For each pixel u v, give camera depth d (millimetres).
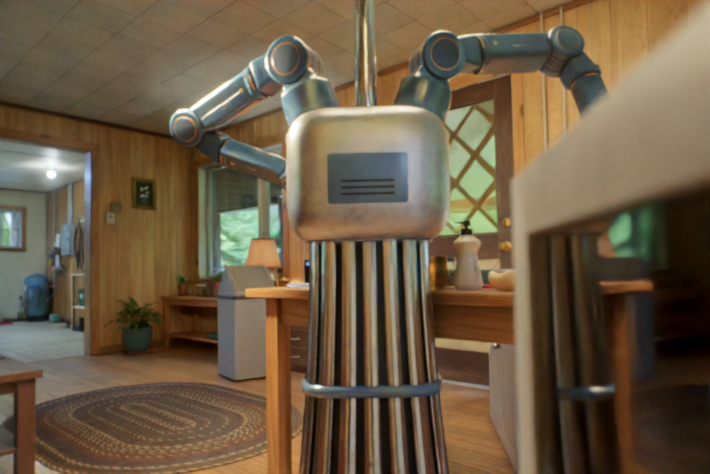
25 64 3662
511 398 1985
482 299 1080
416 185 999
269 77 1201
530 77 3120
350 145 1002
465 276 1224
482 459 2064
